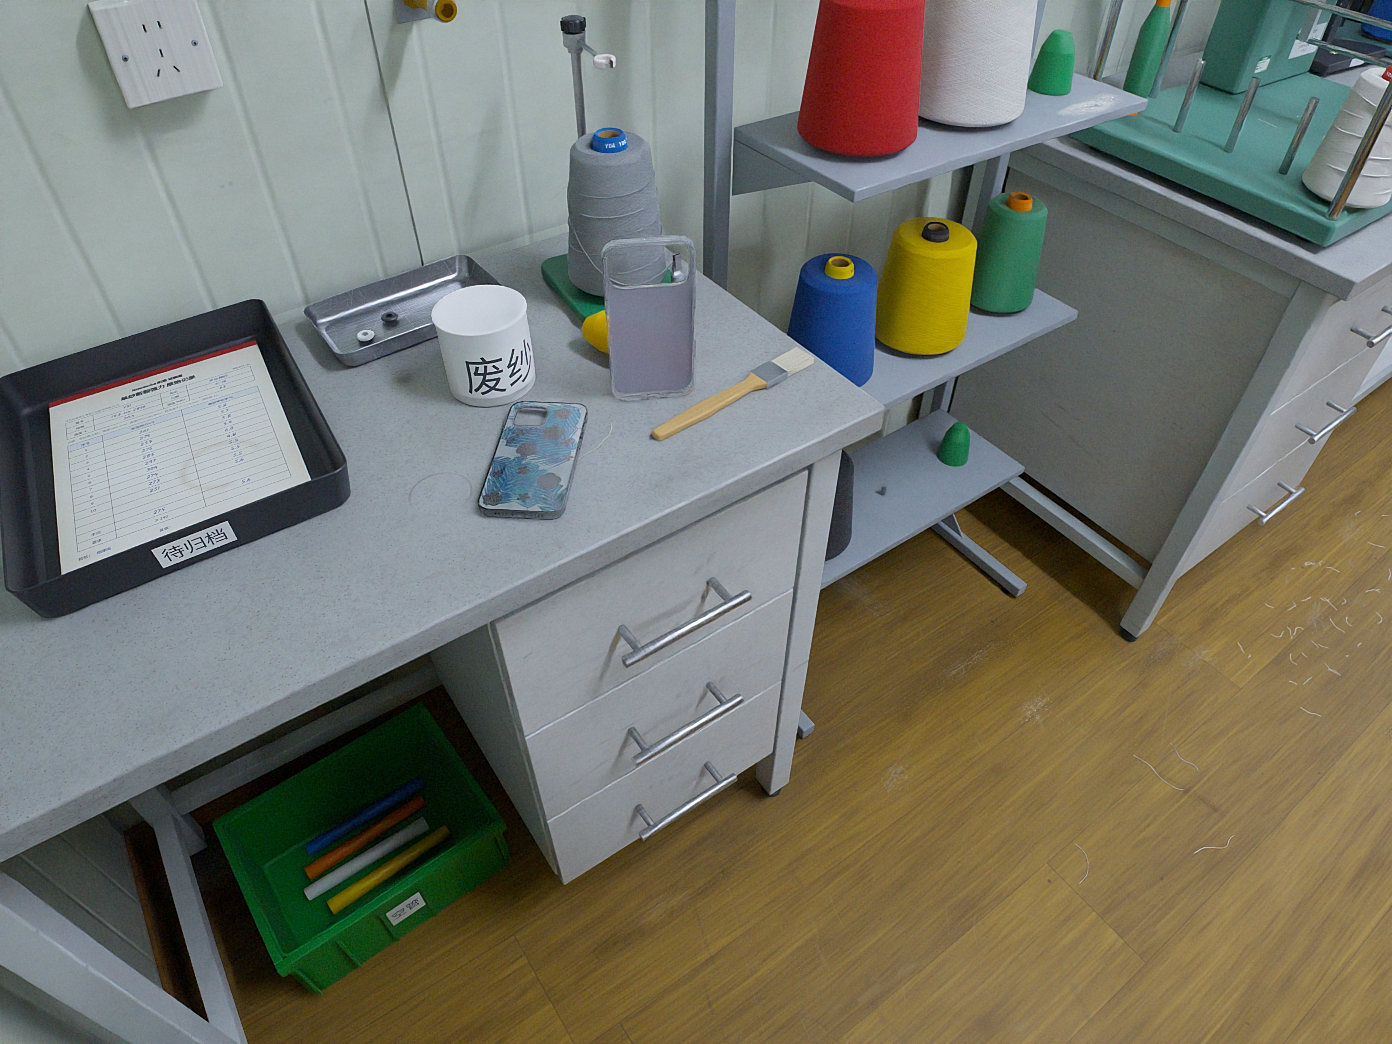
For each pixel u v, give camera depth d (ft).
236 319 3.018
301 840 4.439
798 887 4.316
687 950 4.100
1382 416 7.032
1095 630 5.455
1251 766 4.763
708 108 3.244
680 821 4.567
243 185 2.881
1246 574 5.785
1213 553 5.923
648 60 3.479
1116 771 4.756
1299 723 4.955
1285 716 4.991
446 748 4.317
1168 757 4.813
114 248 2.758
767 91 3.906
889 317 3.953
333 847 4.435
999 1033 3.826
